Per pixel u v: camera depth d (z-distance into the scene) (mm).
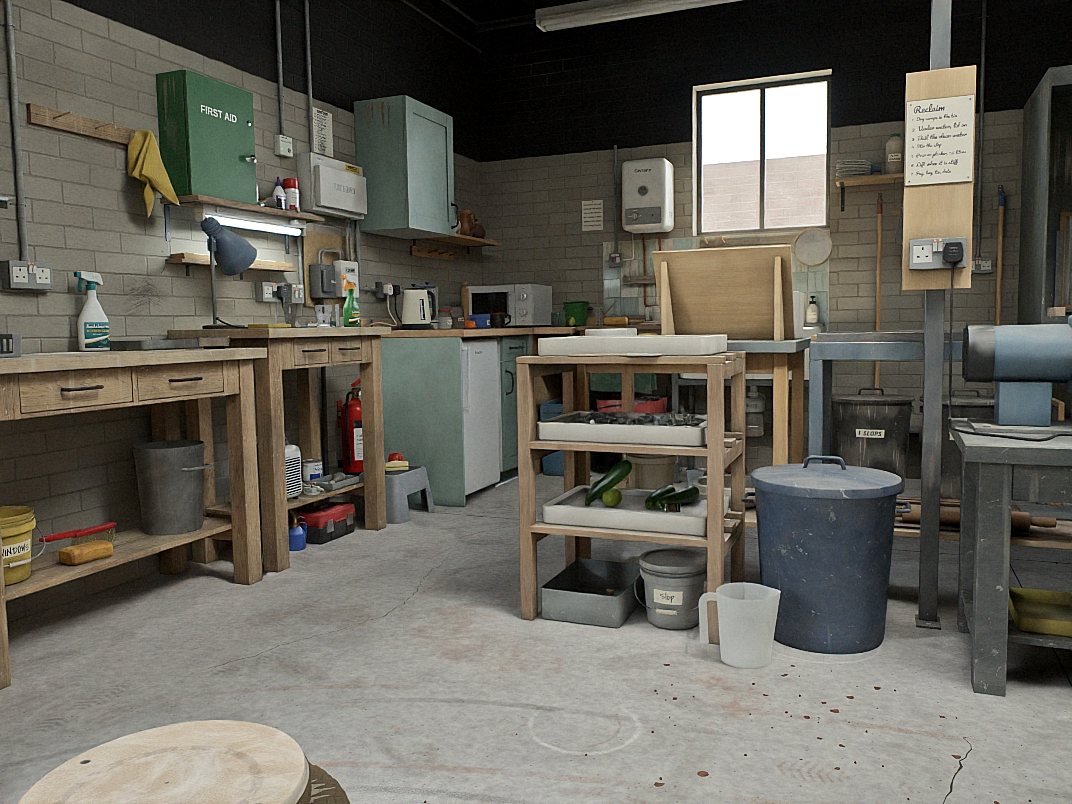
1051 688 2075
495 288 5291
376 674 2224
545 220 5552
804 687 2103
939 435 2474
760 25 4939
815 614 2303
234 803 896
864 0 4717
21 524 2335
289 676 2220
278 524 3163
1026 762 1732
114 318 3014
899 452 4351
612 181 5356
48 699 2105
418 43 4928
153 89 3157
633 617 2623
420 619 2636
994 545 2012
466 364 4320
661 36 5164
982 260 4560
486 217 5713
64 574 2424
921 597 2529
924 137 2406
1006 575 2007
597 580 2917
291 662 2313
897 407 4306
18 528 2320
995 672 2033
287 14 3852
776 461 2746
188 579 3100
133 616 2707
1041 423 2171
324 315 3506
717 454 2344
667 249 5249
